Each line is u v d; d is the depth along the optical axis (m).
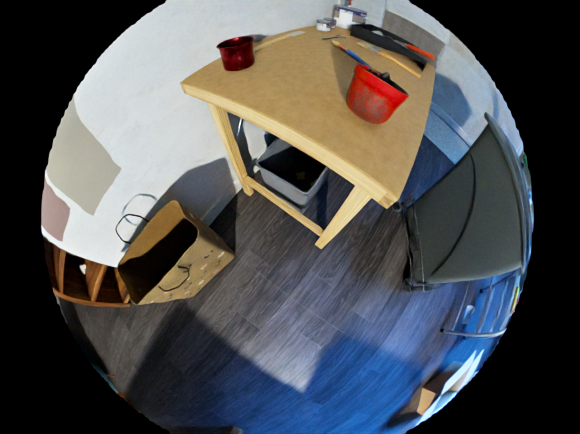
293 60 0.374
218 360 0.792
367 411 0.626
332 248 0.993
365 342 0.827
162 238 0.629
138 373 0.656
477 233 0.395
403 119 0.311
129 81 0.232
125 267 0.519
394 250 0.985
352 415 0.626
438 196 0.641
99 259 0.412
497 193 0.281
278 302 0.909
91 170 0.274
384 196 0.277
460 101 1.010
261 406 0.685
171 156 0.544
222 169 0.852
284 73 0.350
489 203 0.328
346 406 0.669
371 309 0.887
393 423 0.482
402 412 0.541
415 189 1.106
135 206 0.508
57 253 0.235
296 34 0.452
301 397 0.716
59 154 0.113
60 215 0.184
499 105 0.414
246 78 0.345
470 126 1.117
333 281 0.941
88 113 0.167
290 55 0.385
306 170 1.129
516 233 0.176
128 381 0.569
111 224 0.430
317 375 0.771
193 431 0.448
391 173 0.268
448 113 1.274
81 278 0.497
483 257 0.352
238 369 0.779
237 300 0.909
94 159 0.269
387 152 0.281
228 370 0.773
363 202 0.413
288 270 0.960
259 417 0.644
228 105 0.344
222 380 0.745
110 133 0.282
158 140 0.456
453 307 0.840
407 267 0.951
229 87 0.335
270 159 0.857
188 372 0.743
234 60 0.323
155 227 0.562
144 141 0.409
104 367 0.504
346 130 0.293
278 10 0.364
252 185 0.893
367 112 0.255
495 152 0.255
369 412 0.618
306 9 0.420
